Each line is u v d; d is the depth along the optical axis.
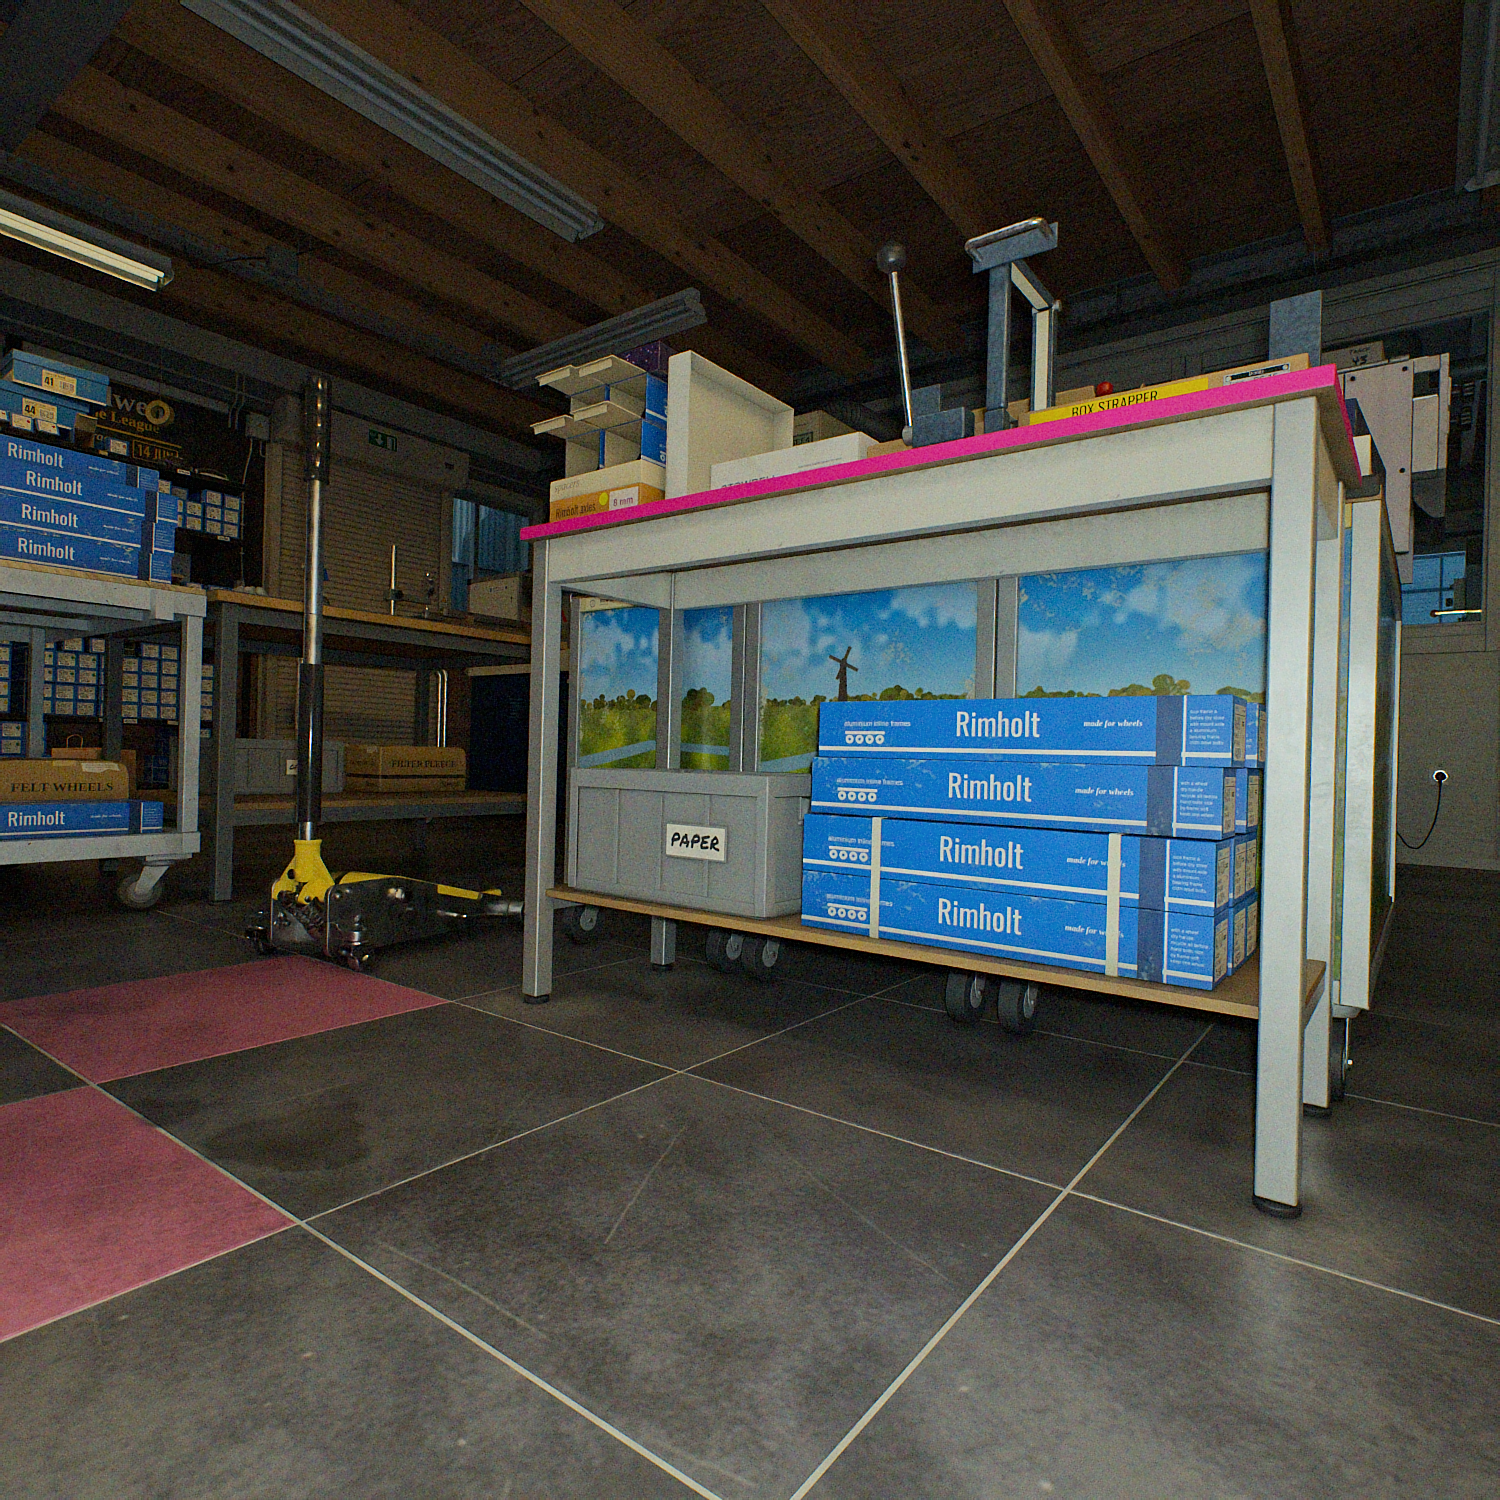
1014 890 1.044
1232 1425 0.573
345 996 1.500
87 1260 0.722
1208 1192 0.886
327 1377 0.596
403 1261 0.732
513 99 3.435
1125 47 3.161
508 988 1.577
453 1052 1.238
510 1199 0.837
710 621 1.750
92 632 2.698
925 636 1.475
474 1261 0.735
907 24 3.086
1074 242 4.351
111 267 4.024
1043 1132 1.020
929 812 1.126
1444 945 2.187
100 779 2.292
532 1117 1.026
